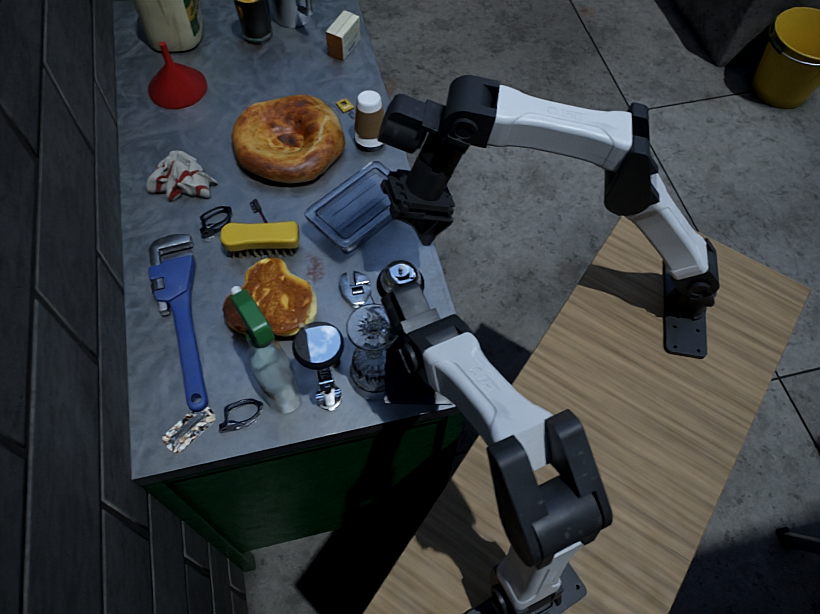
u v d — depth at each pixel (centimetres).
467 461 105.6
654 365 114.7
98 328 99.0
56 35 106.3
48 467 72.7
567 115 86.4
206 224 123.0
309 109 131.8
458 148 89.2
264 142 129.8
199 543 133.8
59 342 82.6
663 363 114.9
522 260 226.9
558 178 245.1
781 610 174.8
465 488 103.5
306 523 154.0
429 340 78.7
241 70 143.0
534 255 228.1
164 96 136.0
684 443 107.9
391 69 271.1
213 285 116.6
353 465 125.1
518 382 112.5
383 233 123.0
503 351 209.9
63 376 81.8
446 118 85.9
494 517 101.5
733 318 119.6
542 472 105.0
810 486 191.2
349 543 180.4
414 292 86.1
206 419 104.2
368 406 106.3
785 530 183.6
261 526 146.6
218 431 103.7
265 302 109.5
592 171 247.1
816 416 201.7
